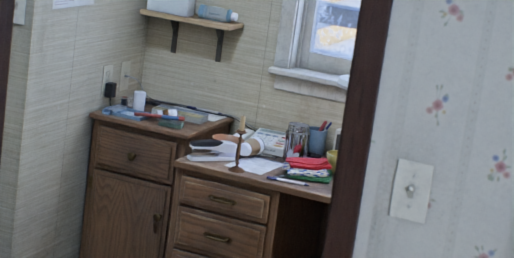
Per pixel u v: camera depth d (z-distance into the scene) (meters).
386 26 2.193
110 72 4.420
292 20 4.413
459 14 2.154
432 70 2.189
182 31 4.601
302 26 4.476
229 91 4.567
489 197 2.186
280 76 4.467
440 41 2.175
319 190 3.918
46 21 3.933
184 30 4.598
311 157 4.301
